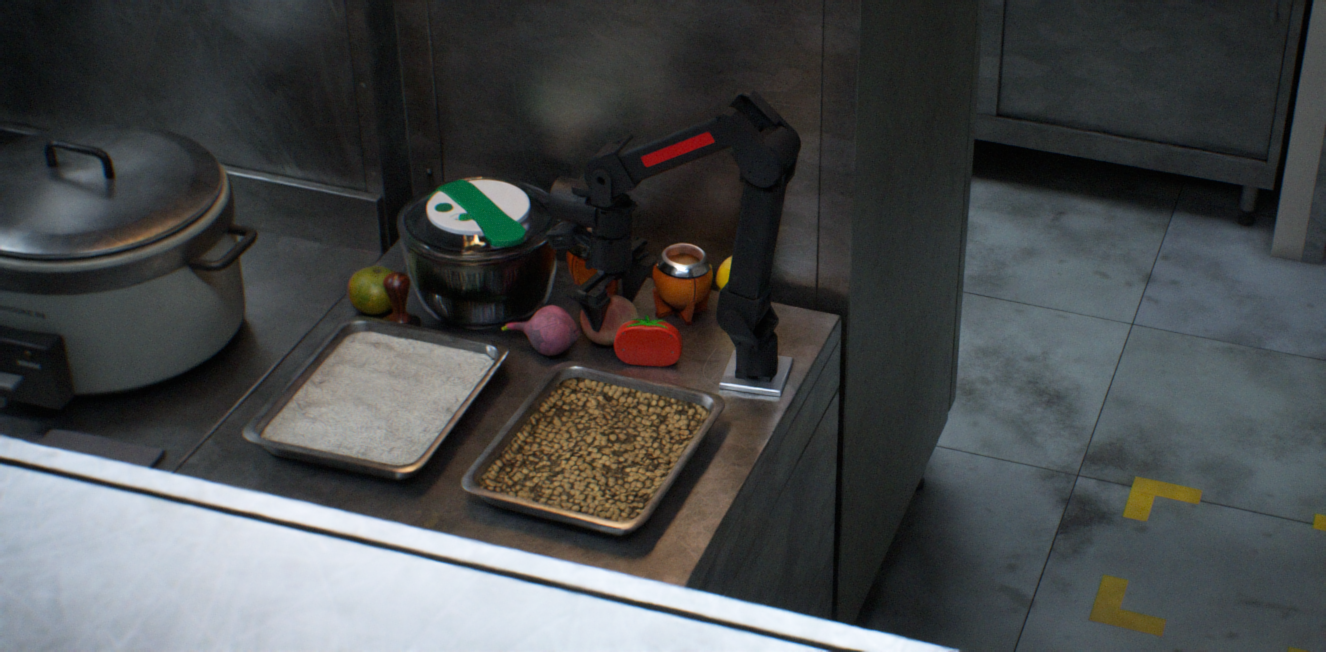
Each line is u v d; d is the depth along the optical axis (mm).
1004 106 5280
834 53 3069
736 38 3103
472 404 3040
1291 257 5139
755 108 2927
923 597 4067
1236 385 4695
